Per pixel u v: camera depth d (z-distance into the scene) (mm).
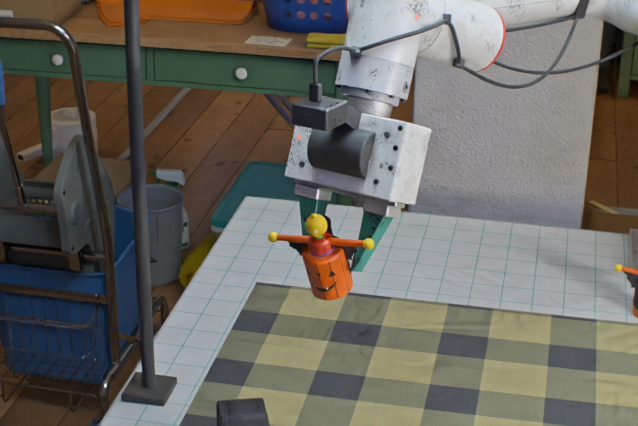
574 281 1976
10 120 4686
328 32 3135
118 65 3193
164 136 4550
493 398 1661
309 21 3128
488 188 3503
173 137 4542
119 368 2839
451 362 1745
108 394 2689
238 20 3237
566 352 1773
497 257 2050
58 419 2877
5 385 3004
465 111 3423
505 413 1629
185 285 3416
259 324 1833
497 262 2033
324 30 3133
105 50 3183
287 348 1772
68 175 2476
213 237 3598
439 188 3534
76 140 2516
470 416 1622
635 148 4528
